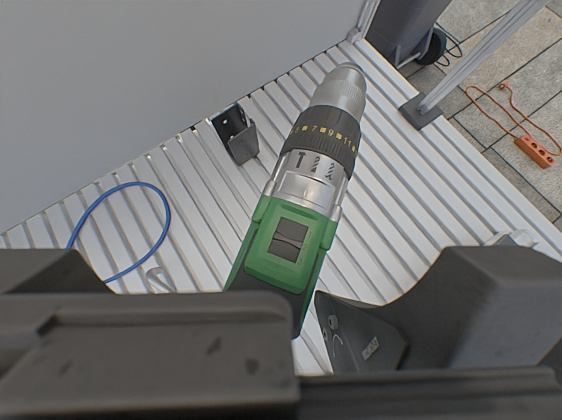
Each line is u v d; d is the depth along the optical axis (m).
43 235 0.334
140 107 0.295
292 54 0.384
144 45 0.237
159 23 0.228
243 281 0.111
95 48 0.214
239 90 0.381
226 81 0.346
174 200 0.361
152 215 0.342
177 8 0.226
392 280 0.330
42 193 0.317
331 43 0.423
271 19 0.302
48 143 0.263
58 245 0.339
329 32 0.394
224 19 0.264
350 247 0.331
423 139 0.380
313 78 0.417
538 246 0.293
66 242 0.331
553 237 0.336
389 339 0.058
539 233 0.345
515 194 0.354
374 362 0.066
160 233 0.335
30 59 0.193
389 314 0.059
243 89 0.385
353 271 0.322
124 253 0.327
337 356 0.097
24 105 0.218
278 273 0.105
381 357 0.062
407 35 1.039
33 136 0.247
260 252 0.110
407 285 0.317
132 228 0.337
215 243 0.332
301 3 0.309
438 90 0.334
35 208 0.332
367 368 0.070
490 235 0.337
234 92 0.378
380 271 0.322
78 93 0.237
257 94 0.403
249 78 0.371
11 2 0.162
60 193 0.336
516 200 0.352
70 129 0.264
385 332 0.059
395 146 0.377
